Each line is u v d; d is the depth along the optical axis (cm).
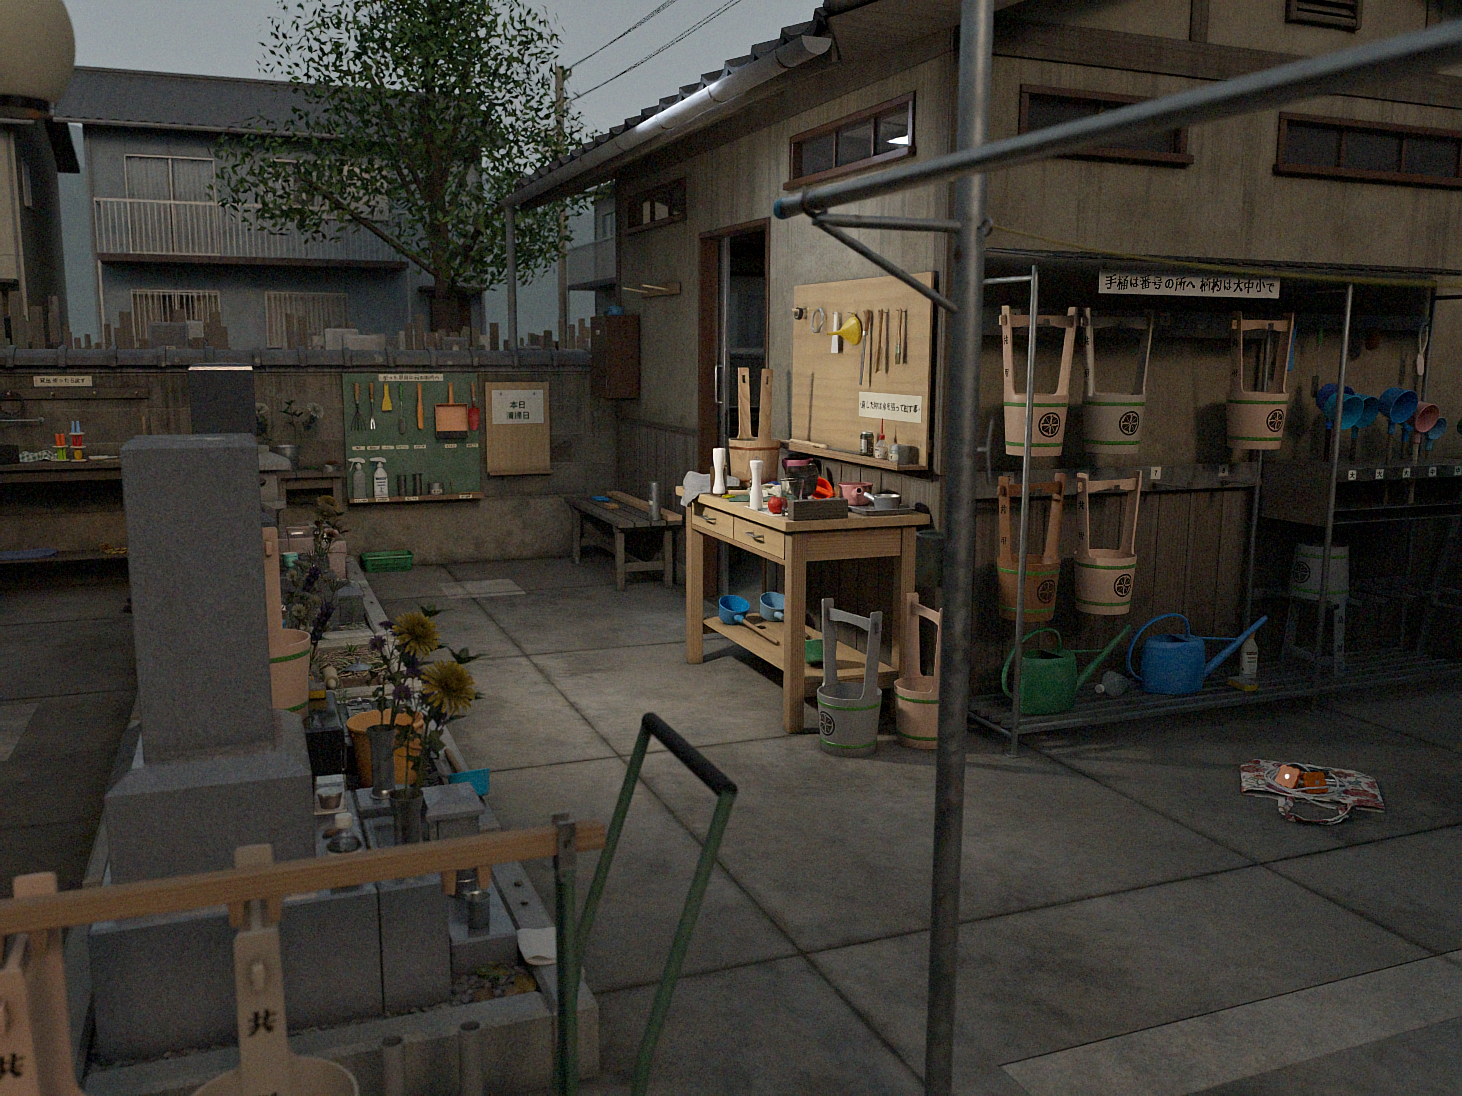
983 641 471.9
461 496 789.2
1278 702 499.2
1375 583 532.3
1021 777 410.1
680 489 541.4
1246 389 501.4
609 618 646.3
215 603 231.6
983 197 190.3
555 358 806.7
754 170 598.0
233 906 155.7
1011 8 434.9
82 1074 214.1
